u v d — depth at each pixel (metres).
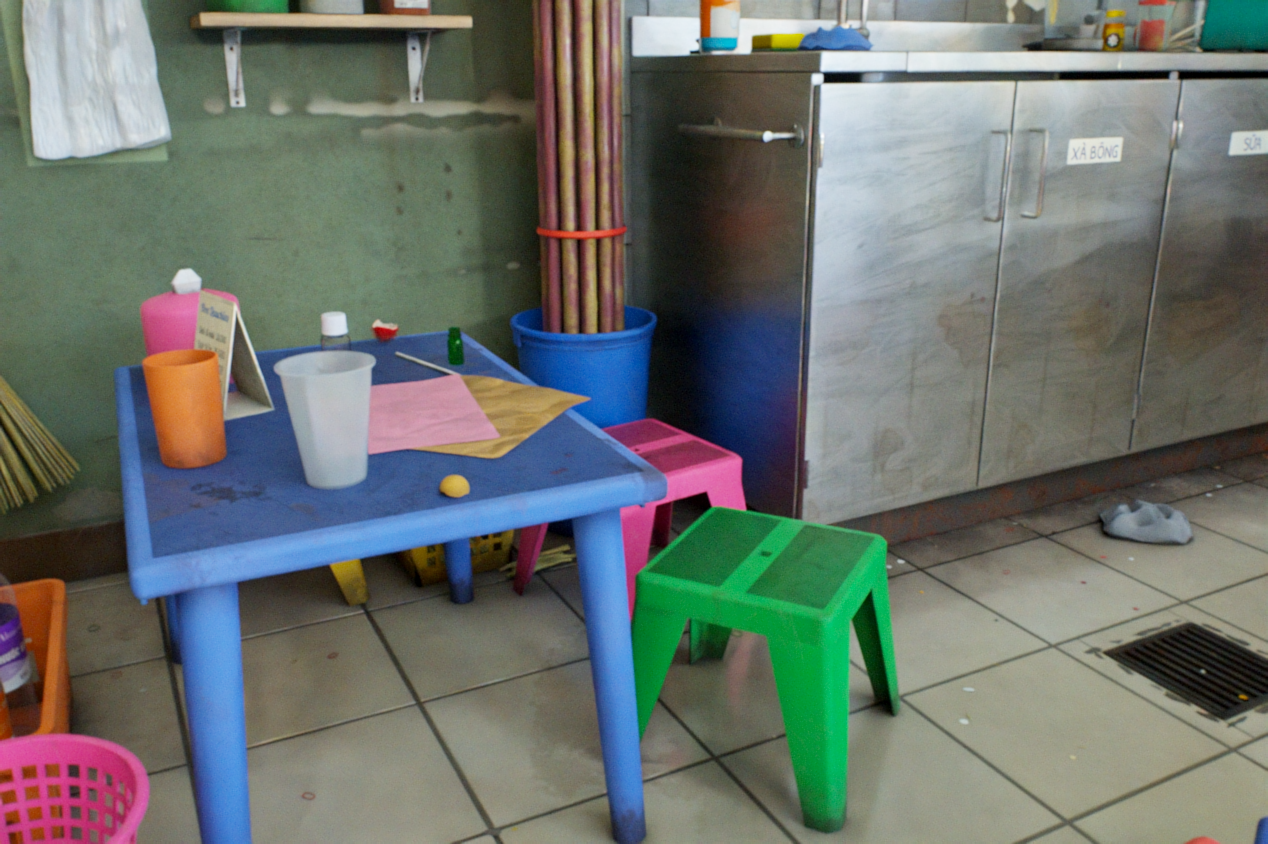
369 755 1.387
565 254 1.882
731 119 1.779
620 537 1.126
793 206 1.661
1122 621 1.712
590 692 1.526
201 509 1.004
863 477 1.814
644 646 1.310
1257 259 2.142
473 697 1.515
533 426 1.223
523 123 2.007
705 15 1.859
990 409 1.910
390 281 1.976
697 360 2.002
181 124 1.746
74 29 1.611
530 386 1.381
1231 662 1.589
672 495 1.620
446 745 1.409
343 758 1.381
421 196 1.959
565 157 1.829
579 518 1.107
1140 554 1.944
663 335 2.108
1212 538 2.008
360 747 1.404
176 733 1.434
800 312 1.687
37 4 1.578
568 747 1.402
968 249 1.781
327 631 1.695
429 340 1.623
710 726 1.445
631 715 1.180
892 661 1.444
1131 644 1.640
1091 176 1.865
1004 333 1.873
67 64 1.617
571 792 1.315
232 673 0.978
